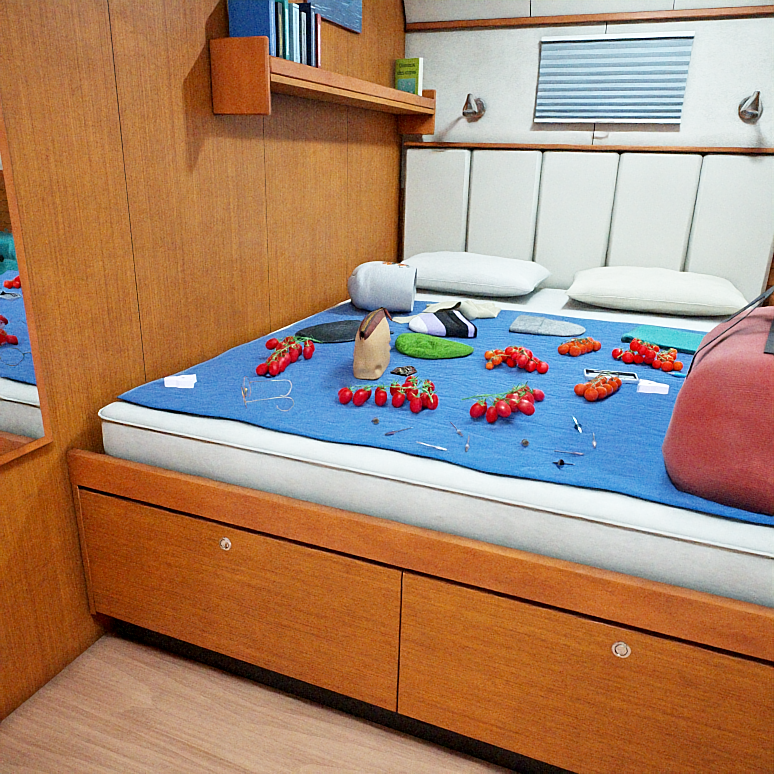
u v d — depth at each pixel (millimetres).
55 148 1300
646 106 2580
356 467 1211
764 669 992
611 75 2594
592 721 1133
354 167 2569
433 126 2855
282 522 1259
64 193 1335
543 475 1148
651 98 2567
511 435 1312
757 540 990
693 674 1037
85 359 1448
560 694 1141
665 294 2326
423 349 1789
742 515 1034
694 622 1010
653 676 1065
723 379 1014
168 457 1373
